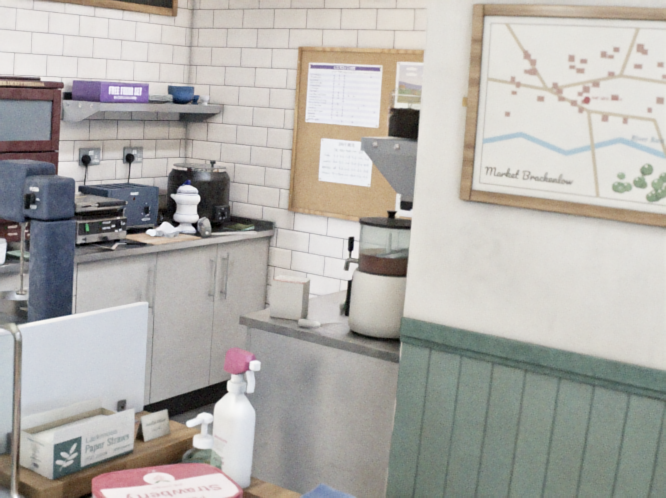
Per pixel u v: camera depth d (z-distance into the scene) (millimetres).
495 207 2374
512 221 2345
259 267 5014
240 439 1750
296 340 2938
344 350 2824
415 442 2564
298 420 2949
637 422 2147
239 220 5165
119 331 1977
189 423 1570
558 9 2206
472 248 2424
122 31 4929
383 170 2712
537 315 2313
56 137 4023
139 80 5072
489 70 2348
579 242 2230
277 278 3092
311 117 4821
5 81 3780
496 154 2351
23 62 4470
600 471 2213
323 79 4759
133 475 1486
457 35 2413
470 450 2453
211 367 4813
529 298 2325
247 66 5089
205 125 5306
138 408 2052
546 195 2269
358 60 4618
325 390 2876
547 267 2289
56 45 4609
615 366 2166
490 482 2417
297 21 4855
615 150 2145
